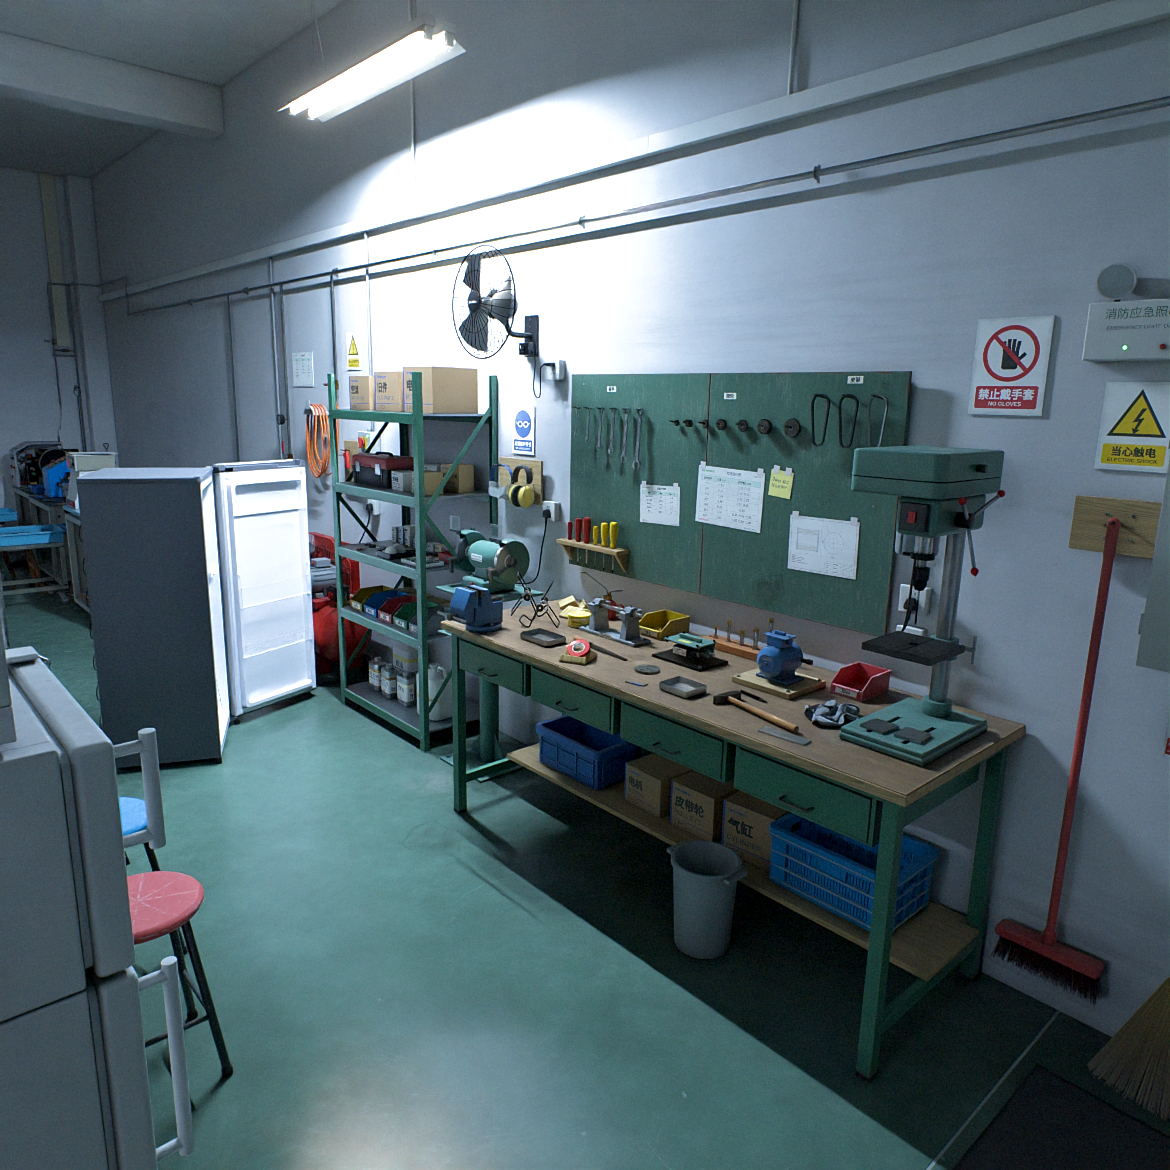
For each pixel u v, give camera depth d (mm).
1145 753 2206
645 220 3240
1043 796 2412
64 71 5387
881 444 2581
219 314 6576
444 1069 2195
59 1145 1168
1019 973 2530
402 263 4546
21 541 6566
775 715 2448
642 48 3145
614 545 3487
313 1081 2148
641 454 3369
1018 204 2264
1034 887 2464
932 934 2502
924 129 2422
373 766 3972
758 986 2532
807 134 2694
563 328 3663
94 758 1113
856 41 2537
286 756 4062
